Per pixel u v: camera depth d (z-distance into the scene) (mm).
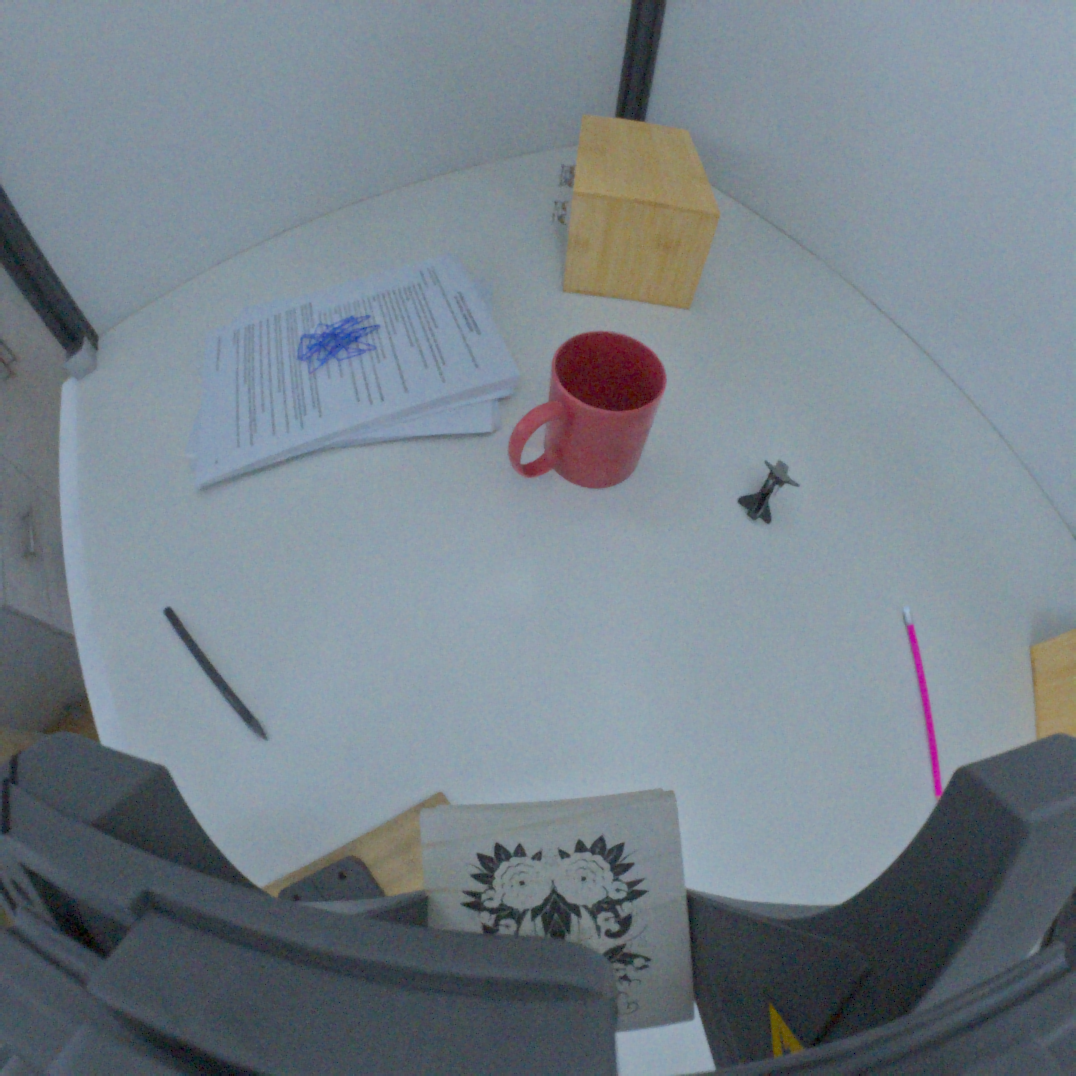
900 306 538
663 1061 213
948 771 310
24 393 1024
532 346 474
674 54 551
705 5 444
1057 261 308
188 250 493
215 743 298
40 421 1094
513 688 336
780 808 303
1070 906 223
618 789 309
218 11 266
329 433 391
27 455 962
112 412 424
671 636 358
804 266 592
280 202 530
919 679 342
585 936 94
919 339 538
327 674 330
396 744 313
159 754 287
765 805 304
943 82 293
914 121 357
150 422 419
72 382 449
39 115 221
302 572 362
